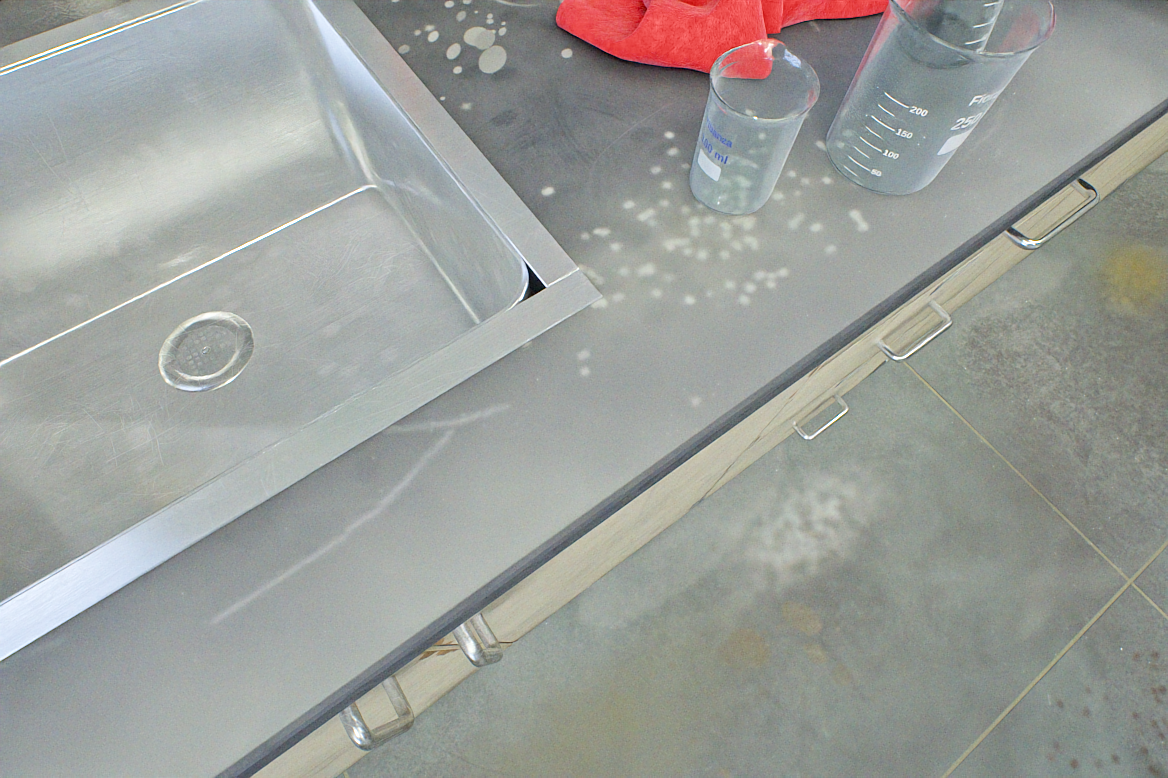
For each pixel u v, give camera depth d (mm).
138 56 415
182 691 237
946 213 344
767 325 311
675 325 310
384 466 276
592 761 992
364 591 254
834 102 381
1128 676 1058
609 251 329
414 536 263
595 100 378
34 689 236
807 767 993
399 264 581
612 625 1080
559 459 279
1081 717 1030
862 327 318
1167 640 1084
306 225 599
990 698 1040
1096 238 1465
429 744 998
